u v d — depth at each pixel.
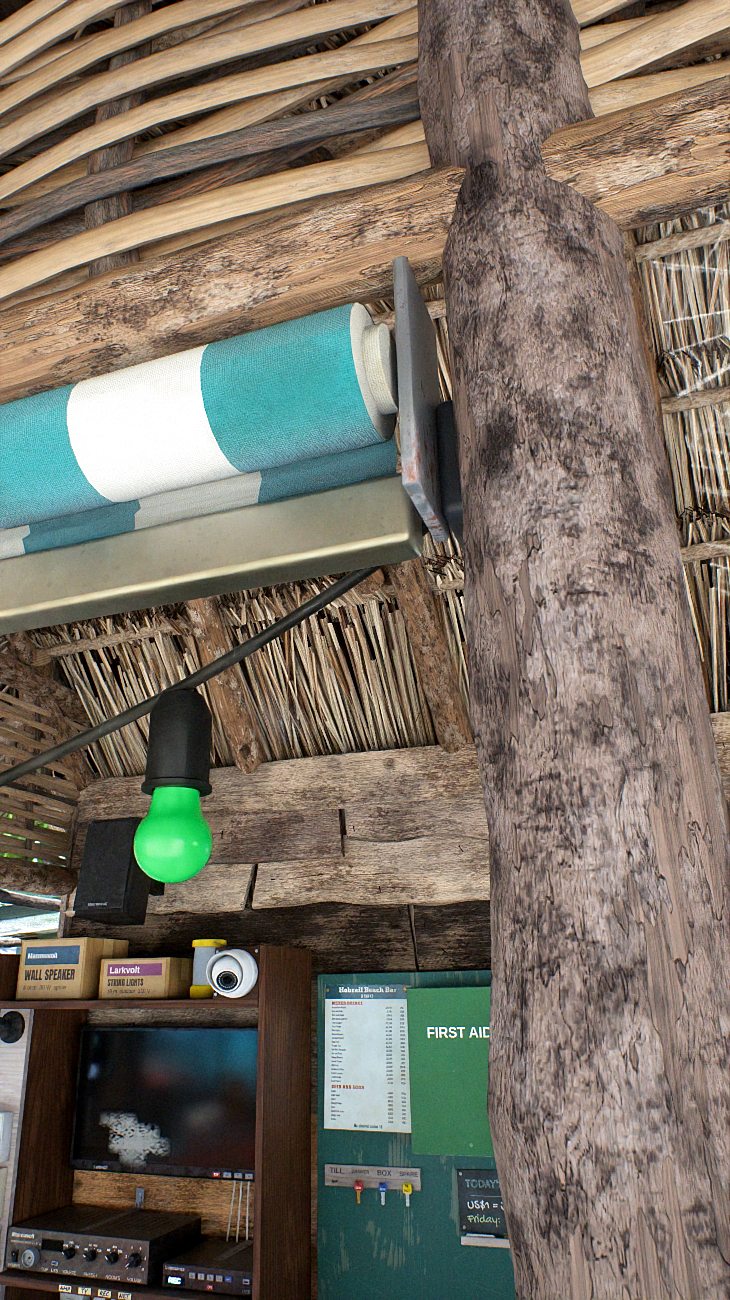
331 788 2.652
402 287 0.434
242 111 0.602
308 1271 2.153
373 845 2.551
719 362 2.051
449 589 2.468
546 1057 0.277
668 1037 0.274
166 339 0.501
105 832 2.535
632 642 0.325
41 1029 2.435
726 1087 0.273
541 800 0.309
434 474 0.428
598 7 0.491
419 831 2.495
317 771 2.694
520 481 0.355
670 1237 0.253
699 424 2.173
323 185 0.506
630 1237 0.253
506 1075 0.288
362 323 0.420
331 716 2.819
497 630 0.343
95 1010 2.655
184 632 2.795
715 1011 0.281
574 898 0.291
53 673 3.053
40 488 0.466
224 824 2.731
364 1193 2.165
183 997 2.393
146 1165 2.292
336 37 1.523
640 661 0.322
